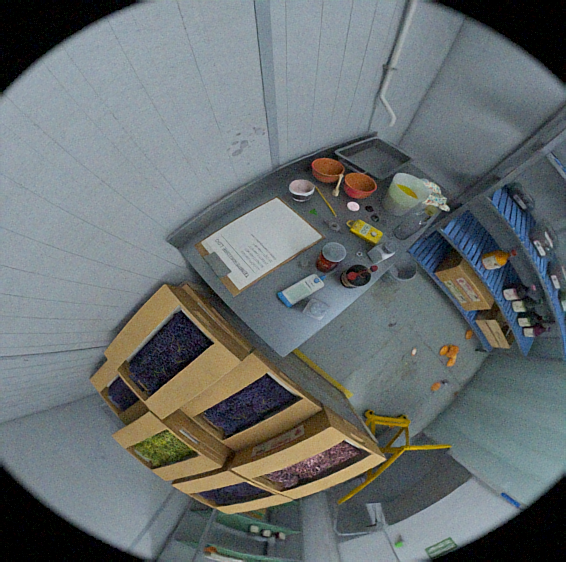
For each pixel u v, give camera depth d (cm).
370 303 133.6
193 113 21.2
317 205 56.2
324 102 33.9
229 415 61.8
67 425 40.0
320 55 15.8
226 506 30.3
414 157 90.4
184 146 27.6
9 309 13.5
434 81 30.4
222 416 61.5
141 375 51.6
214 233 53.8
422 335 126.8
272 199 56.4
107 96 7.7
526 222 44.7
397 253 52.5
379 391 117.4
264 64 15.6
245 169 46.7
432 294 134.2
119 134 15.6
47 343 29.3
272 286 50.6
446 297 133.3
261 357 67.7
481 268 77.9
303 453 42.5
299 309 49.1
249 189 52.4
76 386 58.2
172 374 53.3
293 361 106.2
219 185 46.2
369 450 41.8
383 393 116.8
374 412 112.8
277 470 43.2
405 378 118.9
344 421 62.2
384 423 95.6
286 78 21.4
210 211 49.7
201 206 49.0
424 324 128.8
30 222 12.6
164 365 54.6
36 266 18.2
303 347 127.3
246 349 64.5
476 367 115.8
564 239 31.4
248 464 40.8
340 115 42.5
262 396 63.4
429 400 112.0
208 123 25.5
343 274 48.7
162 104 15.5
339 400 90.3
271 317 48.7
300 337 47.5
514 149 31.1
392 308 132.4
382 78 27.6
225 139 32.3
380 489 43.0
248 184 50.4
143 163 24.6
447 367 118.7
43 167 8.9
